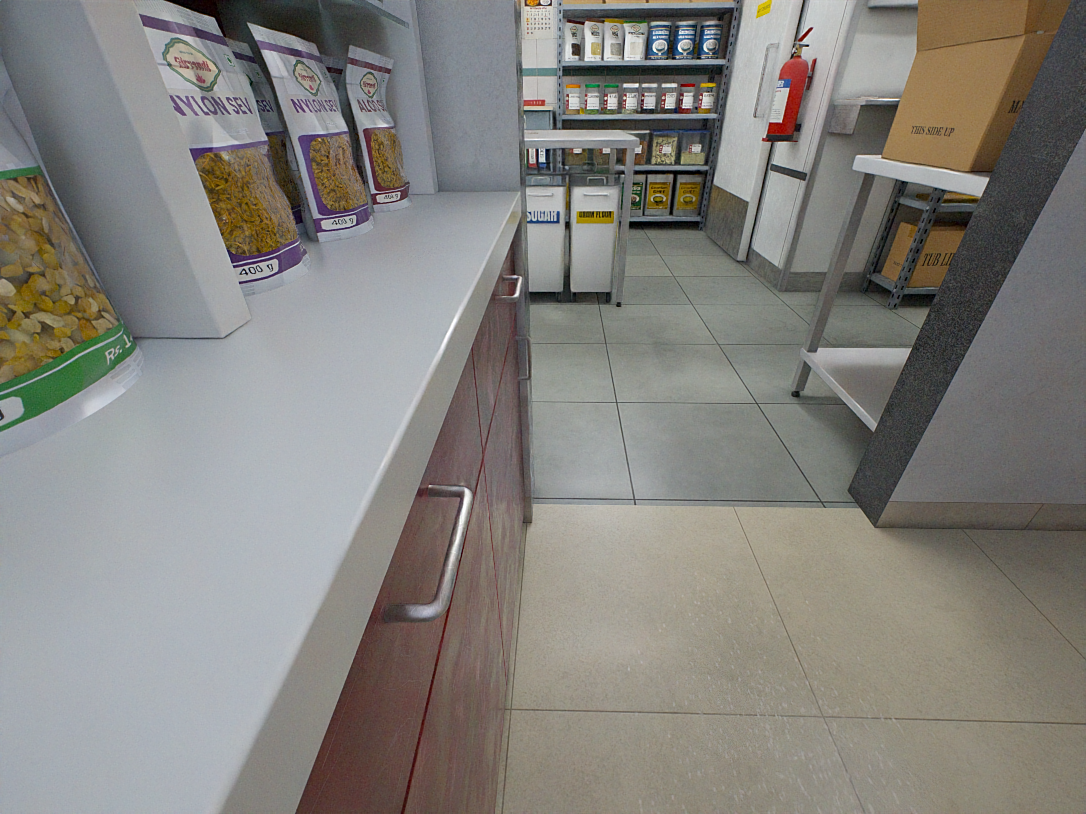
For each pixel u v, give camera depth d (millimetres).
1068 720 902
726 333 2429
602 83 4177
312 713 146
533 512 1365
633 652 1015
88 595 151
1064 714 911
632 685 957
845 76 2378
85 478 199
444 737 388
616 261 3562
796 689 950
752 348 2278
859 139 2524
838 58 2359
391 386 263
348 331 328
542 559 1224
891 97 2421
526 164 4180
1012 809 790
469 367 481
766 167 3159
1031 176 885
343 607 166
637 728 892
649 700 933
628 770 836
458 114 803
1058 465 1179
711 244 3980
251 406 246
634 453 1595
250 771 117
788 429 1709
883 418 1279
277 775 128
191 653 135
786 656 1007
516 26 765
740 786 816
